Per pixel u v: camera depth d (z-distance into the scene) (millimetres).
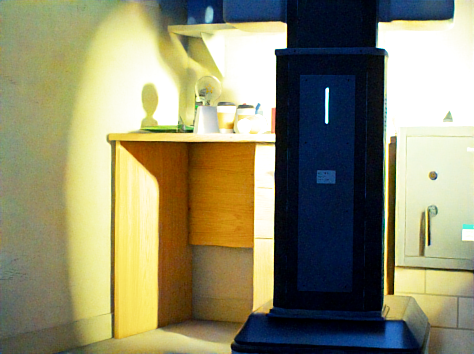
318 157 2822
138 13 4196
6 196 3511
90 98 3921
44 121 3682
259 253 3797
